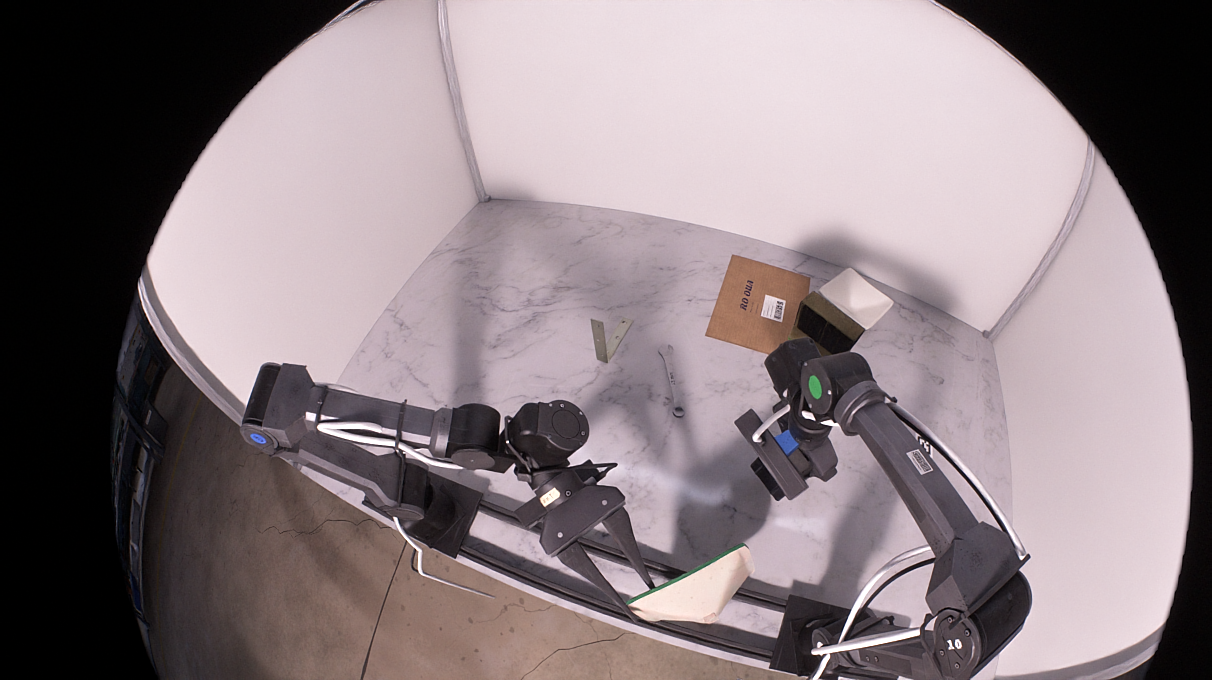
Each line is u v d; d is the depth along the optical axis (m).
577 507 0.489
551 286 0.947
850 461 0.770
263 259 0.478
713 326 0.891
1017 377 0.784
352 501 0.723
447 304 0.932
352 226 0.697
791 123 0.684
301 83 0.246
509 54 0.625
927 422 0.810
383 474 0.520
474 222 1.079
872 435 0.338
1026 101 0.237
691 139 0.810
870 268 0.965
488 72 0.680
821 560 0.694
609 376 0.840
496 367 0.850
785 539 0.710
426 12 0.383
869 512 0.728
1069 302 0.530
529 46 0.602
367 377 0.847
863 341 0.895
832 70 0.512
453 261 1.002
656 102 0.732
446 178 0.931
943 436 0.797
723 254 1.000
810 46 0.474
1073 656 0.345
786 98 0.627
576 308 0.916
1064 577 0.466
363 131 0.552
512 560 0.690
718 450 0.777
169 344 0.270
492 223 1.070
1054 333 0.610
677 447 0.778
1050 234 0.531
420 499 0.572
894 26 0.310
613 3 0.468
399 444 0.389
